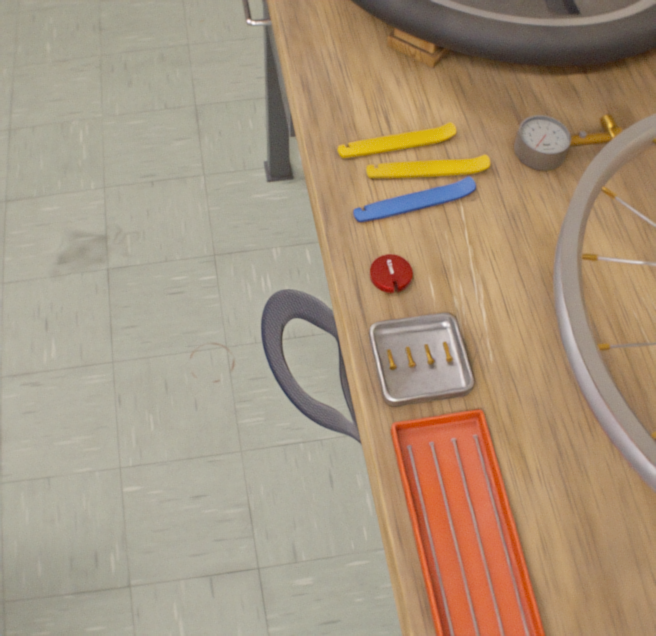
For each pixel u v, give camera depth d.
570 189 0.846
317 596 1.520
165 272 1.868
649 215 0.833
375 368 0.735
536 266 0.795
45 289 1.835
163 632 1.475
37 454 1.639
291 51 0.935
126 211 1.951
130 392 1.716
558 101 0.910
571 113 0.901
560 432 0.709
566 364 0.743
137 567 1.534
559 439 0.706
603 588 0.641
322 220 0.815
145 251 1.895
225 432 1.680
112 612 1.489
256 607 1.506
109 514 1.584
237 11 2.323
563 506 0.675
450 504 0.671
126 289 1.842
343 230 0.809
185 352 1.768
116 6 2.326
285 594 1.520
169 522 1.581
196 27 2.284
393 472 0.687
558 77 0.930
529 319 0.765
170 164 2.027
